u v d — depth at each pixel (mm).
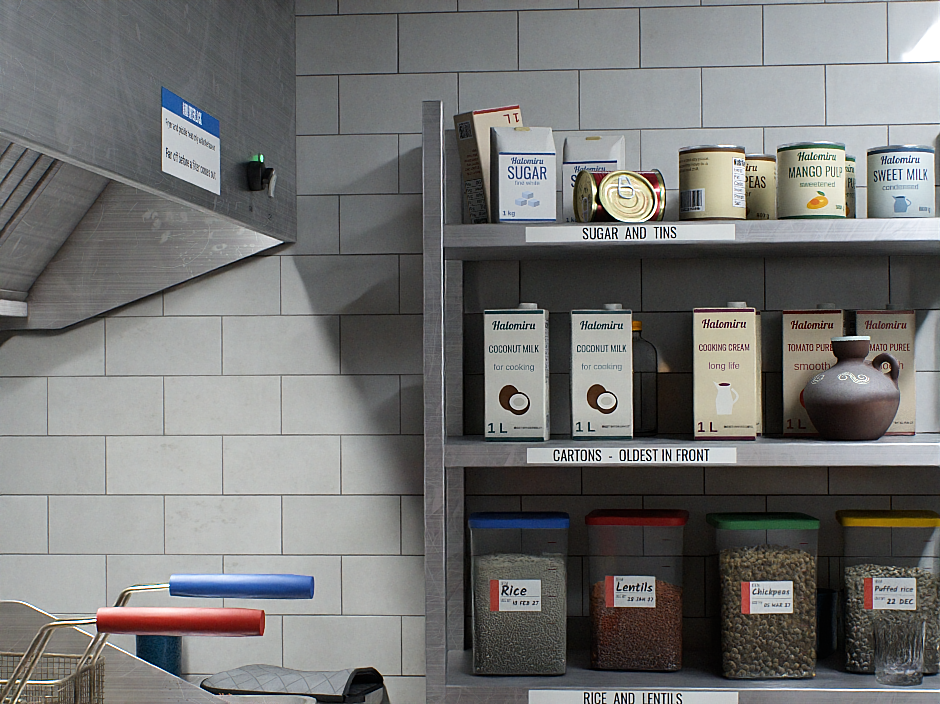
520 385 2636
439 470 2576
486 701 2571
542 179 2649
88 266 2967
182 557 2975
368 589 2947
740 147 2647
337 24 2957
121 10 1924
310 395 2957
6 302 2873
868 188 2684
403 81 2946
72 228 2959
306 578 2035
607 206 2613
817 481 2884
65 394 2994
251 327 2967
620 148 2775
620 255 2796
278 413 2962
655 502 2907
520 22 2930
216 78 2374
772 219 2752
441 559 2575
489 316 2644
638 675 2646
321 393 2956
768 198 2744
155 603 2979
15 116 1585
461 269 2892
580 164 2765
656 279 2908
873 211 2668
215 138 2364
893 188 2643
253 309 2967
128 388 2985
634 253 2749
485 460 2572
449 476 2892
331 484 2954
